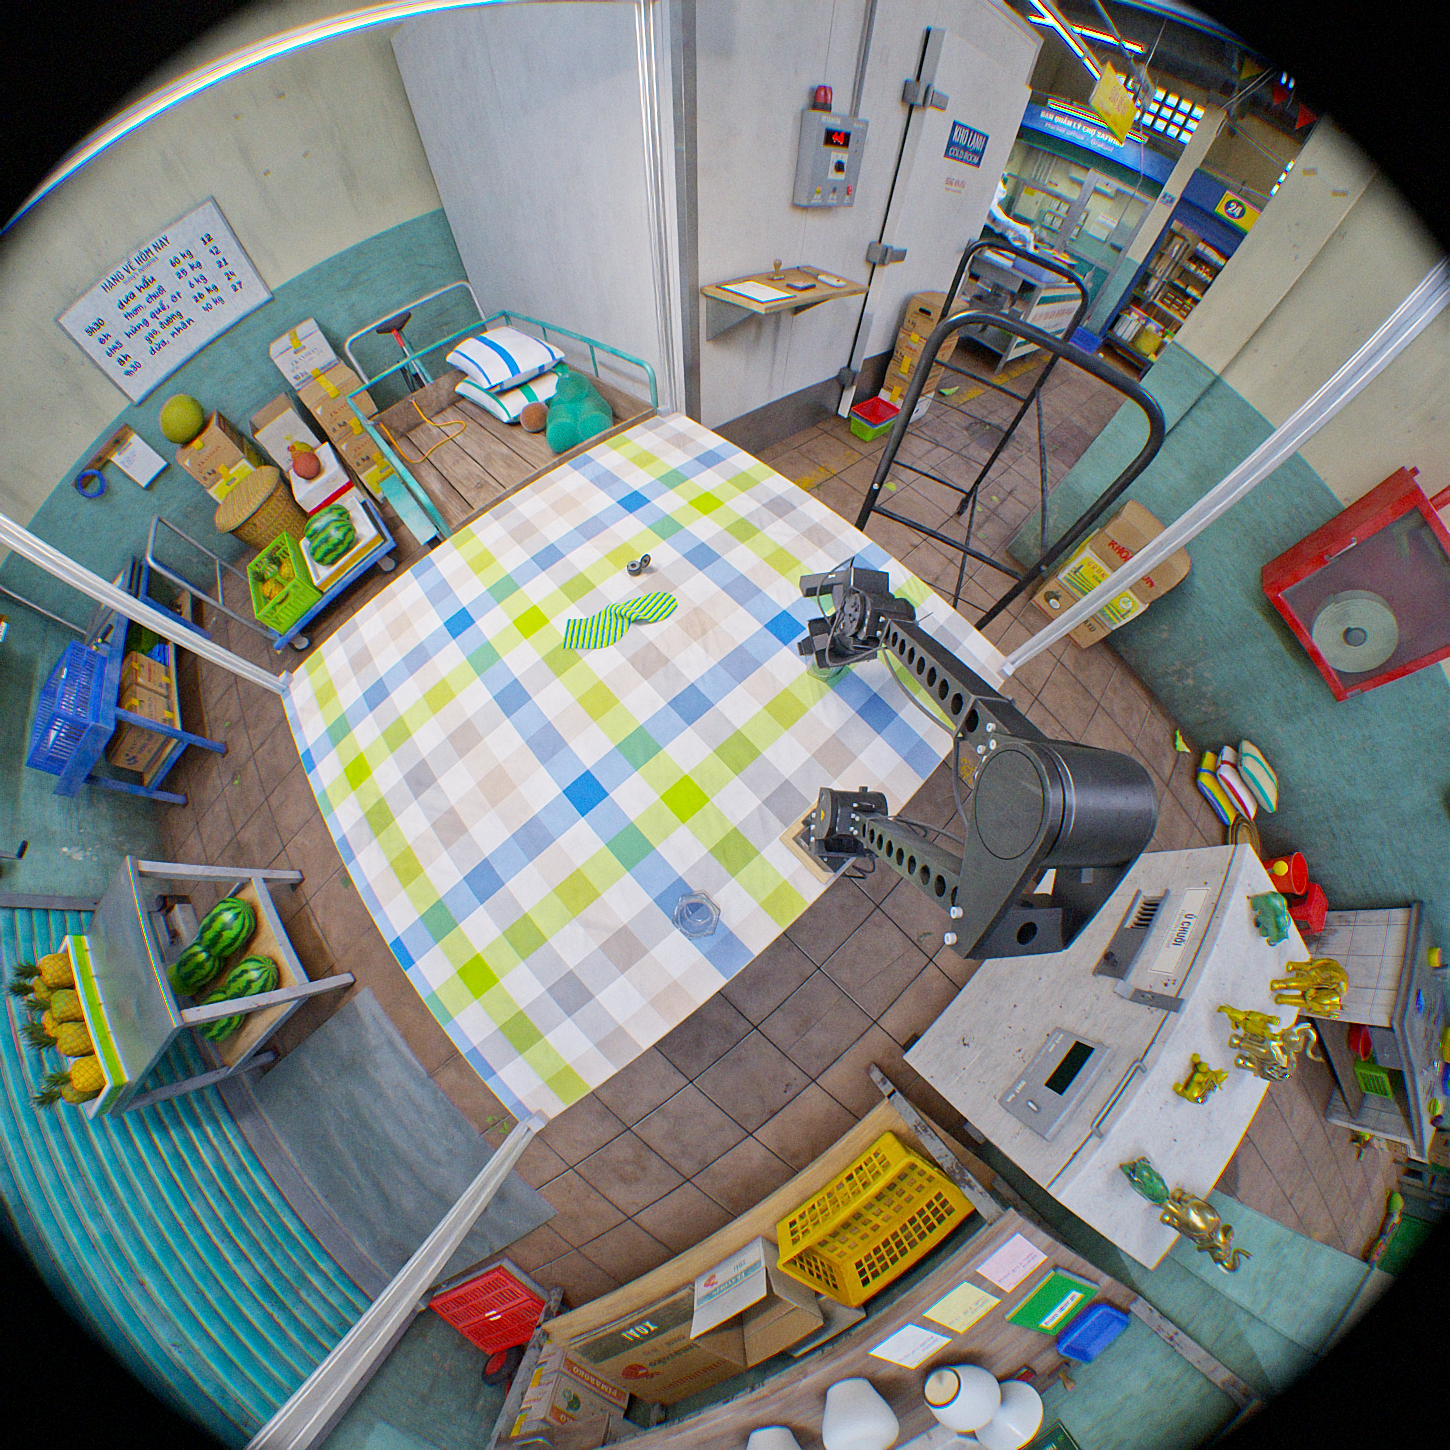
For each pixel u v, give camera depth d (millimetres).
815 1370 293
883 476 877
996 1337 282
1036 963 996
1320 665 735
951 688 310
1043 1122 546
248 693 1581
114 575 1180
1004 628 1712
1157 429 445
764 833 731
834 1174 886
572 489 987
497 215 1117
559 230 1052
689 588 885
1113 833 159
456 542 937
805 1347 579
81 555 932
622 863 712
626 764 766
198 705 1561
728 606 872
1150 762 1519
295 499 1479
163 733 1122
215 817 1374
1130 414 965
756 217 874
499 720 790
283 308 1095
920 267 1347
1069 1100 542
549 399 1380
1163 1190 310
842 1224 821
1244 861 576
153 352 702
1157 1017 537
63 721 646
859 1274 743
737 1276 694
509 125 647
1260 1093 388
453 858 705
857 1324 630
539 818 733
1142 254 1884
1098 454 1173
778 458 2016
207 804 1391
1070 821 159
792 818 739
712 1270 758
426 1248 234
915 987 1264
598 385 1316
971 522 1633
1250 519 832
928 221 1094
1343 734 796
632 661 830
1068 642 1704
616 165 699
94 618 1062
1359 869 820
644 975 654
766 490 985
